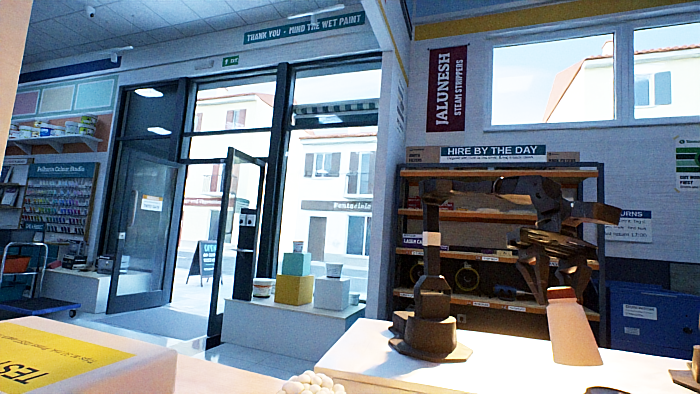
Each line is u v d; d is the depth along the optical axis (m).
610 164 3.085
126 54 5.685
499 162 2.906
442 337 0.801
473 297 2.917
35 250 5.200
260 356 3.094
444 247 3.046
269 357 3.086
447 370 0.709
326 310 3.234
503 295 3.120
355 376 0.660
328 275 3.401
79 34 5.365
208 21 4.792
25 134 5.993
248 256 3.424
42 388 0.267
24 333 0.388
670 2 3.084
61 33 5.381
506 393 0.614
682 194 2.881
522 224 3.275
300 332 3.135
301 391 0.409
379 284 2.846
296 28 4.505
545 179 0.578
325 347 3.033
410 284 3.562
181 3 4.447
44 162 6.104
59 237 5.661
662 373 0.798
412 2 3.924
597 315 2.534
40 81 6.401
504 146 2.906
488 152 2.946
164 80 5.323
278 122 4.417
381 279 2.923
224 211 3.659
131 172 4.279
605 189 3.074
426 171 3.117
